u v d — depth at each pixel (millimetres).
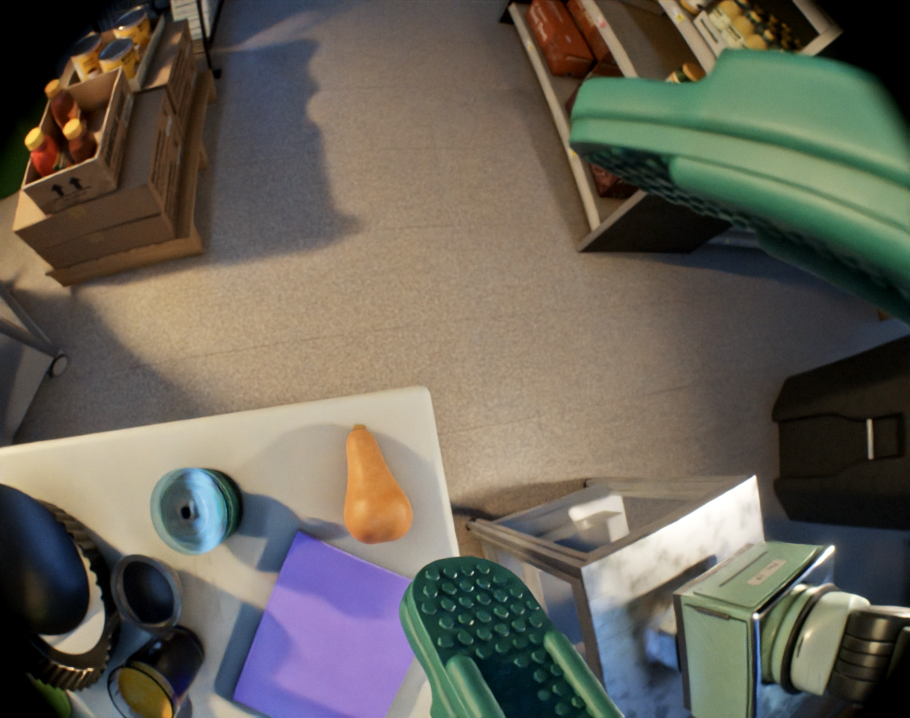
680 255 1615
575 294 1449
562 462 1342
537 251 1440
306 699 409
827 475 1311
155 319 1104
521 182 1475
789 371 1708
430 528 490
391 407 501
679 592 592
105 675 349
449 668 70
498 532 1002
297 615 427
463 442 1277
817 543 1628
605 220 1288
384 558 472
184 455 433
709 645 508
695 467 1472
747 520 725
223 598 417
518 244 1427
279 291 1213
